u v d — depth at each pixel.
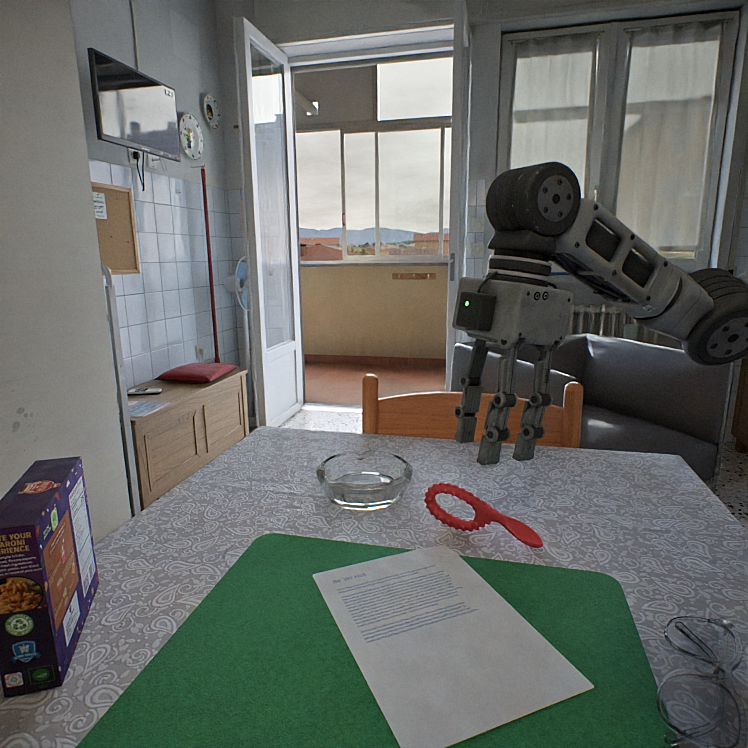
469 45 2.965
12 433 1.491
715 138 2.837
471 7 2.831
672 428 1.886
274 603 0.468
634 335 3.008
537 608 0.458
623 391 2.000
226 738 0.337
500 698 0.364
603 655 0.403
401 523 0.611
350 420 3.522
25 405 1.528
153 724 0.348
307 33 3.058
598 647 0.411
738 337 0.627
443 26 2.899
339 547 0.557
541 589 0.484
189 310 3.063
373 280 5.158
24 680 0.372
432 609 0.457
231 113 3.319
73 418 1.706
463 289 0.557
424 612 0.453
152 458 2.225
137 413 2.156
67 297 1.661
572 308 3.119
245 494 0.690
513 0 2.777
